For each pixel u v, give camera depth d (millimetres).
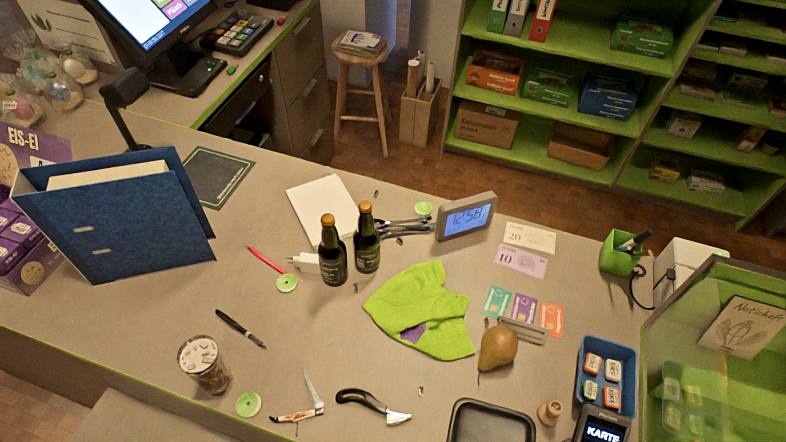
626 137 2528
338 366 1002
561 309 1107
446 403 962
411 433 923
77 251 1002
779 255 2436
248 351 1015
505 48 2591
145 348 1011
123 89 1110
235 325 1039
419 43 3168
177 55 1556
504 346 967
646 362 1012
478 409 950
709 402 915
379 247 1089
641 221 2546
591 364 1006
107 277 1091
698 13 1931
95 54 1559
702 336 956
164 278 1121
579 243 1233
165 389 959
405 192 1323
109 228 977
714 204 2509
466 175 2716
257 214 1254
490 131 2651
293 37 1928
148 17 1389
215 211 1255
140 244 1038
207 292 1102
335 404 952
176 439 1127
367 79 3159
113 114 1240
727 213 2490
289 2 1909
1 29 3489
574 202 2615
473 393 977
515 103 2428
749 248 2458
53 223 926
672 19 2212
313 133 2395
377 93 2488
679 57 2014
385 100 2780
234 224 1230
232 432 1086
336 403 954
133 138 1420
